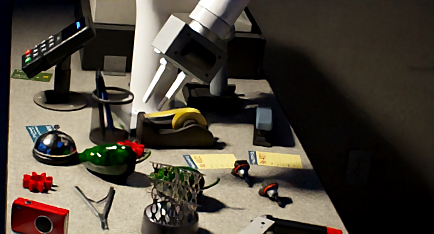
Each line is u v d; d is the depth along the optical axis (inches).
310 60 130.04
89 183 82.43
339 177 136.52
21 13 116.51
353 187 137.34
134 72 93.30
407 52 131.48
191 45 81.74
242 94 102.44
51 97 95.53
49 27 113.44
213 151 90.16
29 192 80.04
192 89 100.85
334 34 129.24
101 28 102.12
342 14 128.44
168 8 90.74
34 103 95.01
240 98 98.64
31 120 91.68
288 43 128.83
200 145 90.32
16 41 108.55
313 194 85.01
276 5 126.84
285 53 129.25
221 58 84.34
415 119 135.02
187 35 81.57
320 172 135.87
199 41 82.50
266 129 91.75
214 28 82.22
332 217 81.85
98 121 90.69
